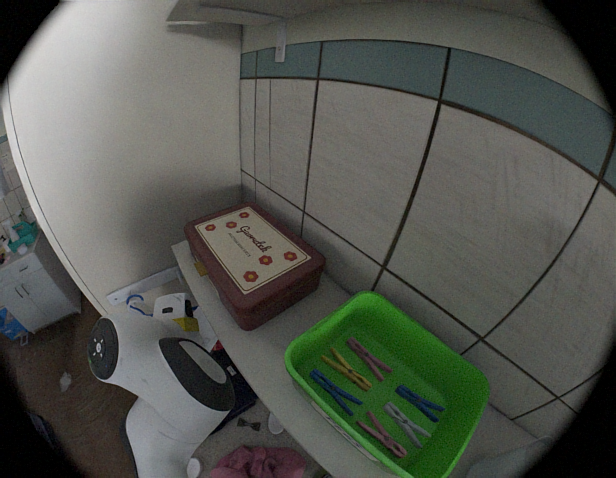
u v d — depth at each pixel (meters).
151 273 0.453
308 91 0.265
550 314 0.117
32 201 0.200
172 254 0.472
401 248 0.245
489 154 0.139
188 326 0.288
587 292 0.083
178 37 0.249
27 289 0.902
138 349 0.166
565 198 0.094
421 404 0.186
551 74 0.069
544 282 0.121
